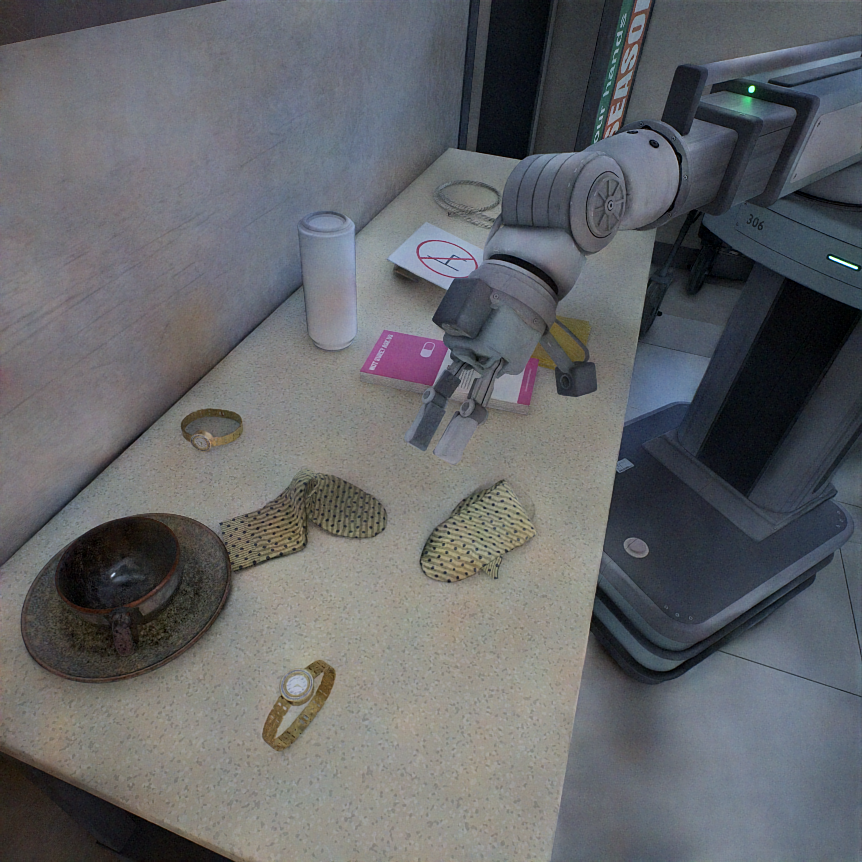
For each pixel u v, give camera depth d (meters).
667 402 1.961
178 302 0.665
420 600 0.525
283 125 0.766
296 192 0.839
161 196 0.598
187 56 0.582
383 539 0.571
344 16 0.835
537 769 0.429
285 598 0.519
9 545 0.537
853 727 1.211
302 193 0.855
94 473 0.613
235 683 0.463
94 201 0.525
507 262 0.407
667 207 0.473
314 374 0.753
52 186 0.483
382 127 1.052
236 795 0.407
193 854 0.747
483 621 0.513
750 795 1.108
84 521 0.567
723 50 2.151
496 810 0.409
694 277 2.389
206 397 0.709
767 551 1.182
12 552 0.542
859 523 1.617
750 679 1.274
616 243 1.086
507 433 0.692
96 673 0.451
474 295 0.397
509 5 2.126
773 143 0.533
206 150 0.643
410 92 1.130
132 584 0.503
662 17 2.150
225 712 0.446
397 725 0.446
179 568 0.474
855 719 1.223
